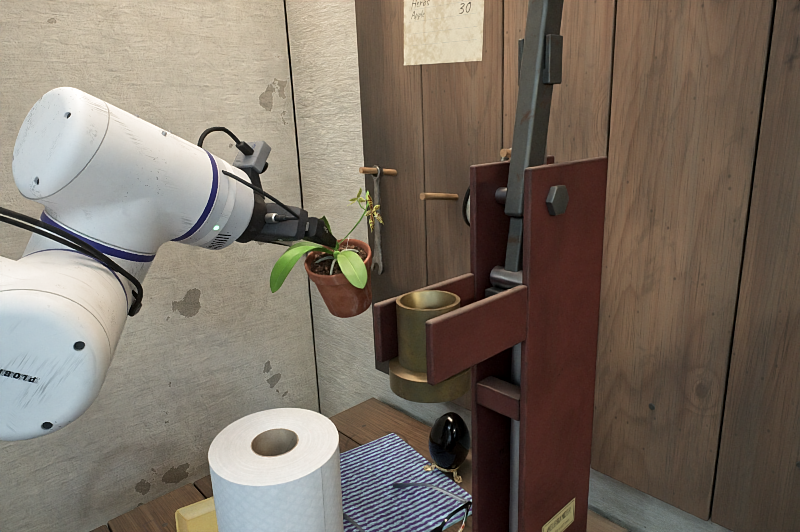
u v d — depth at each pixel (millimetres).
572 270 406
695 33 526
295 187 1151
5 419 340
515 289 362
